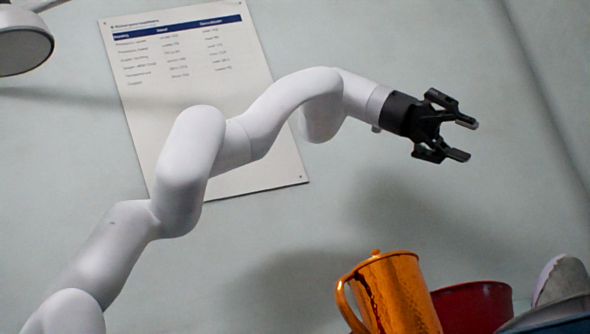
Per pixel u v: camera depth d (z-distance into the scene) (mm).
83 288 2141
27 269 2423
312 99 2435
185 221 2266
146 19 2704
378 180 2641
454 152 2474
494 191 2678
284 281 2506
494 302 2154
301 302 2493
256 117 2397
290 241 2545
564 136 2753
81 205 2499
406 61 2780
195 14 2731
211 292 2469
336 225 2579
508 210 2665
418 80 2765
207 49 2699
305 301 2495
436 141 2482
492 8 2884
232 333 2440
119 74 2635
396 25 2817
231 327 2445
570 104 2708
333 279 2526
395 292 1978
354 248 2564
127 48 2665
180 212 2244
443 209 2638
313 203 2591
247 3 2772
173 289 2457
